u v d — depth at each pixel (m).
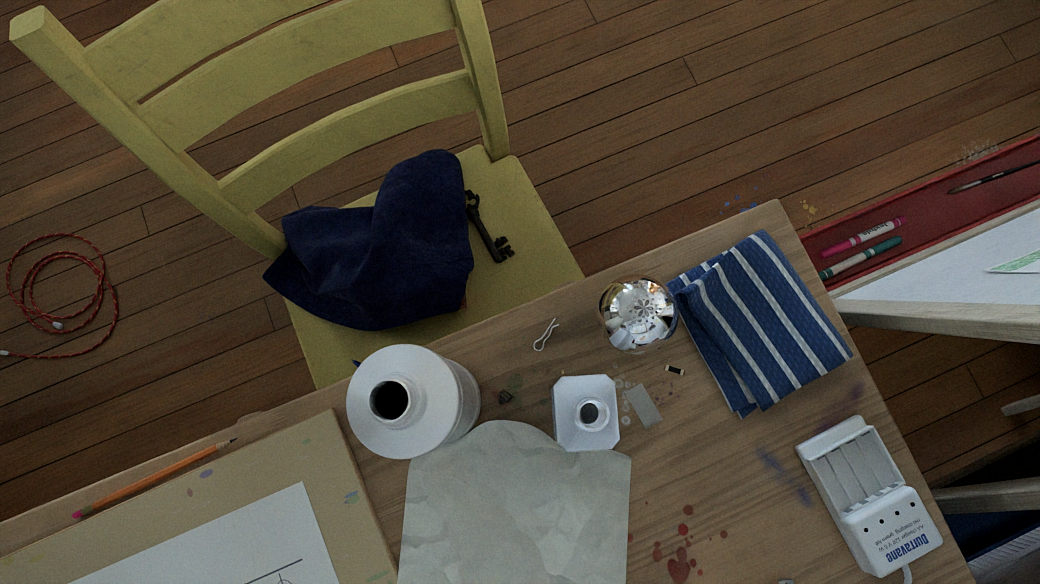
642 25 1.482
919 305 0.612
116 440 1.318
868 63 1.448
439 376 0.418
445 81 0.753
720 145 1.416
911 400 1.292
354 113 0.749
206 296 1.376
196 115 0.635
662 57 1.464
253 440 0.585
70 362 1.354
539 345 0.597
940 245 0.831
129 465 1.307
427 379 0.414
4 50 1.517
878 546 0.521
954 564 0.547
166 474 0.575
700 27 1.478
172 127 0.629
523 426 0.573
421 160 0.899
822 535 0.556
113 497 0.571
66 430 1.325
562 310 0.603
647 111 1.438
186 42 0.577
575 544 0.559
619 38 1.477
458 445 0.567
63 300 1.383
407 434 0.407
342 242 0.864
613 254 1.372
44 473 1.308
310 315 0.893
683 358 0.591
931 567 0.548
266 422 0.589
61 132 1.467
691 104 1.438
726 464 0.570
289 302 0.898
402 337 0.884
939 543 0.520
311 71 0.663
